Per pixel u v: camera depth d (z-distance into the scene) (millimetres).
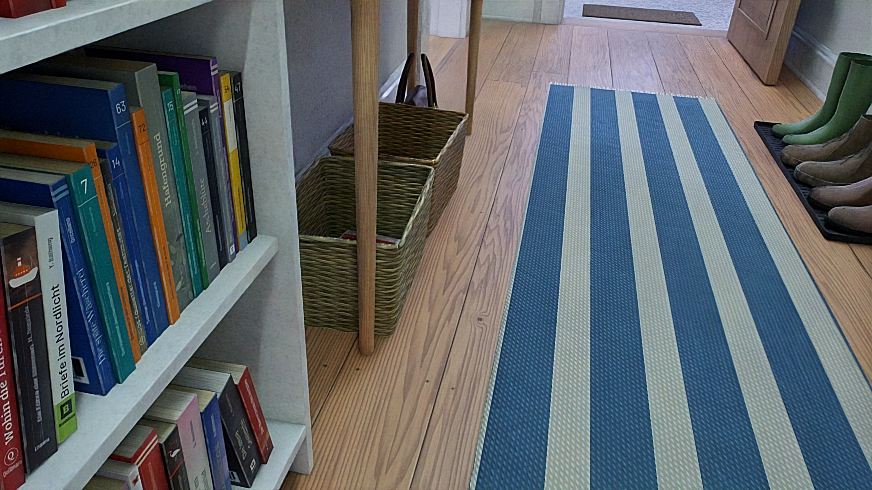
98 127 510
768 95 2736
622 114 2426
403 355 1204
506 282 1429
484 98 2547
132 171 534
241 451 776
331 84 1618
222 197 681
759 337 1285
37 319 449
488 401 1101
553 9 3759
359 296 1142
